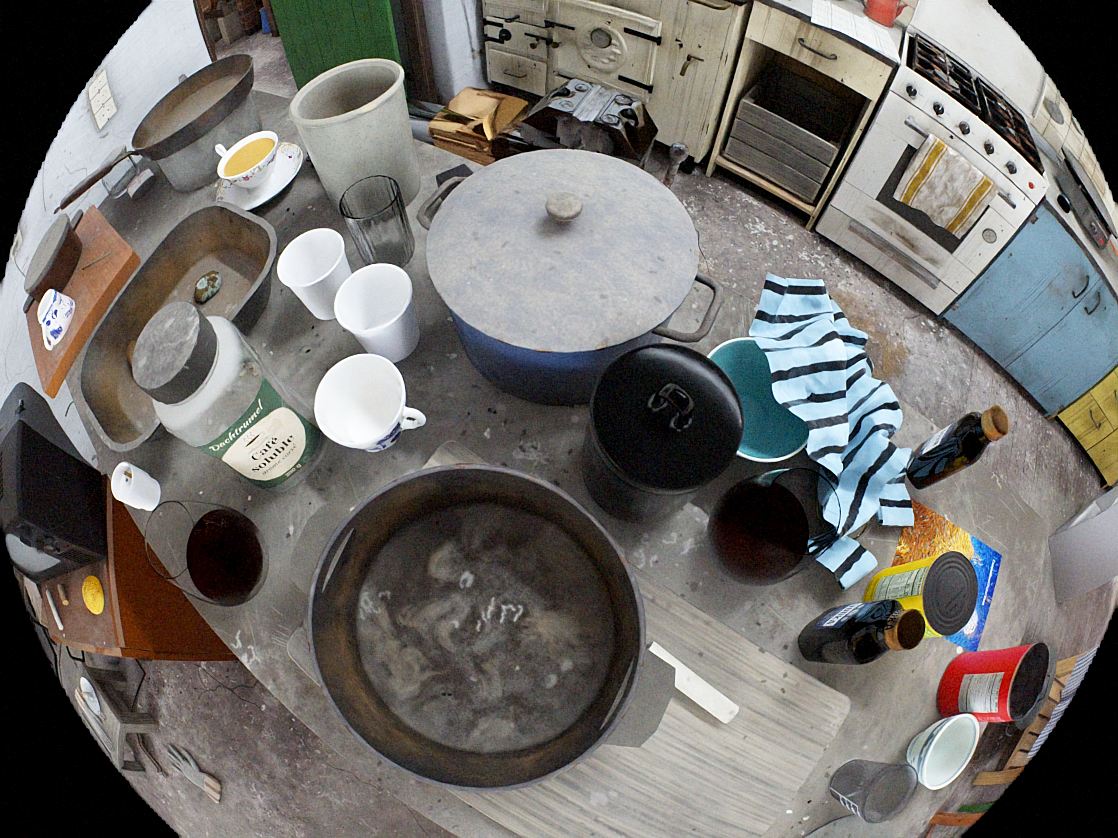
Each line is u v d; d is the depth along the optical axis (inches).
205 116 19.97
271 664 15.02
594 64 61.85
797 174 63.51
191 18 26.75
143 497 15.87
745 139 64.05
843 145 71.76
